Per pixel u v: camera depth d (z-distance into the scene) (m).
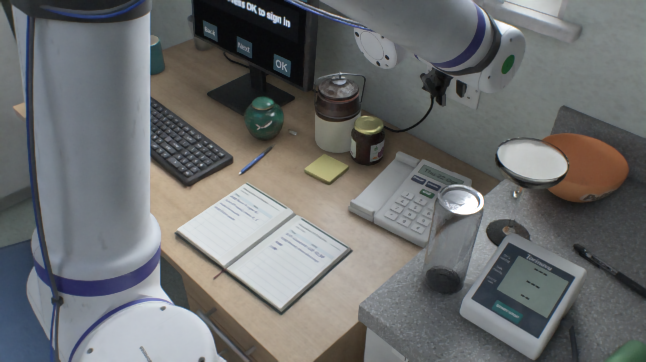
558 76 1.066
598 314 0.802
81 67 0.533
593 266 0.871
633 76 0.966
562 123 1.086
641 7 0.906
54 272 0.660
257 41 1.403
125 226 0.662
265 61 1.412
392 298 0.823
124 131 0.595
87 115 0.562
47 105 0.555
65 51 0.522
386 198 1.203
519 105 1.159
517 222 0.947
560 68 1.056
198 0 1.506
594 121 1.041
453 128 1.319
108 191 0.620
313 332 0.964
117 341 0.649
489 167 1.295
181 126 1.402
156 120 1.425
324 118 1.303
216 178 1.283
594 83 1.022
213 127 1.442
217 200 1.225
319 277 1.054
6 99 2.012
